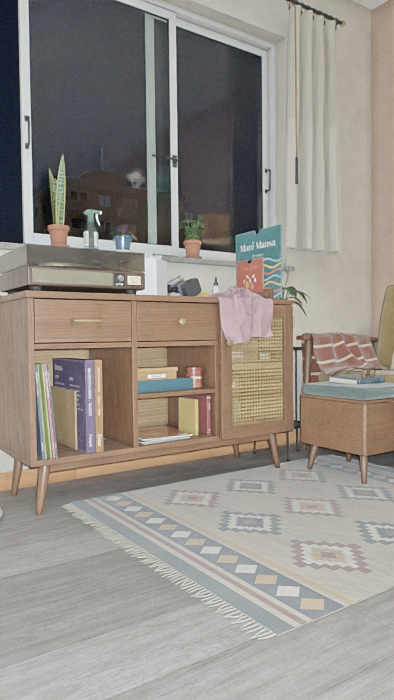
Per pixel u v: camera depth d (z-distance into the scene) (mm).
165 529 1694
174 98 2658
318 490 2097
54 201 2269
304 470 2408
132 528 1706
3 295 2149
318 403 2335
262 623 1135
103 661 1017
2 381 2052
